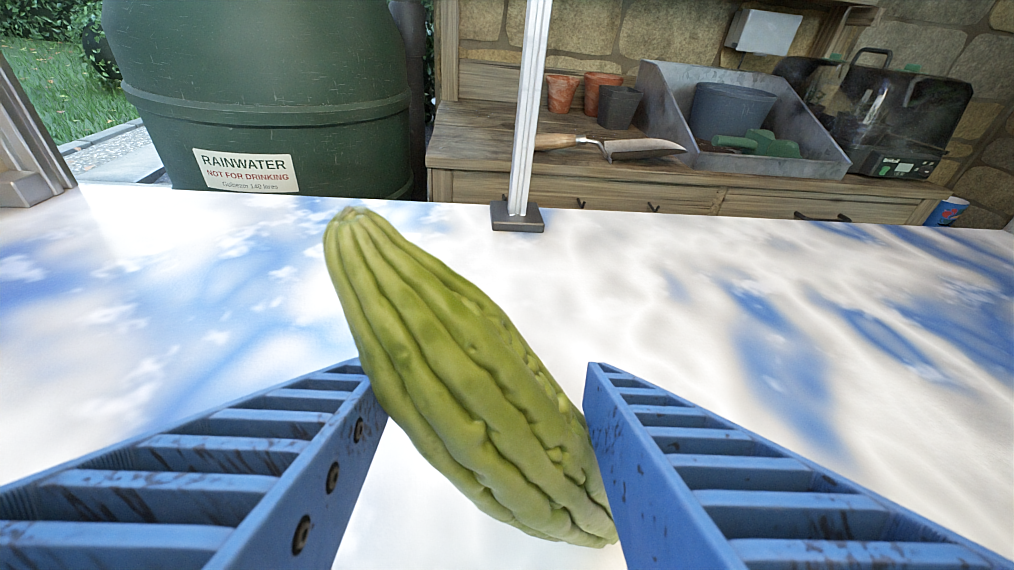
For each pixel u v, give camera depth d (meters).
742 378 0.288
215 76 0.582
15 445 0.197
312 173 0.705
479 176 0.718
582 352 0.293
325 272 0.342
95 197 0.408
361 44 0.665
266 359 0.258
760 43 1.051
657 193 0.776
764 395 0.277
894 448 0.251
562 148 0.747
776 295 0.386
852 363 0.314
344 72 0.656
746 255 0.450
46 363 0.238
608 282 0.375
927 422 0.271
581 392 0.262
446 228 0.430
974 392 0.301
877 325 0.362
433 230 0.423
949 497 0.226
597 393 0.090
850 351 0.327
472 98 1.107
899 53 1.184
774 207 0.824
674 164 0.786
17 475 0.186
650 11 1.057
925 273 0.459
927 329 0.365
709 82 1.022
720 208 0.813
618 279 0.381
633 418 0.071
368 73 0.692
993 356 0.341
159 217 0.388
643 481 0.062
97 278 0.306
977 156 1.417
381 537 0.181
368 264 0.060
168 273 0.319
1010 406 0.293
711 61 1.149
